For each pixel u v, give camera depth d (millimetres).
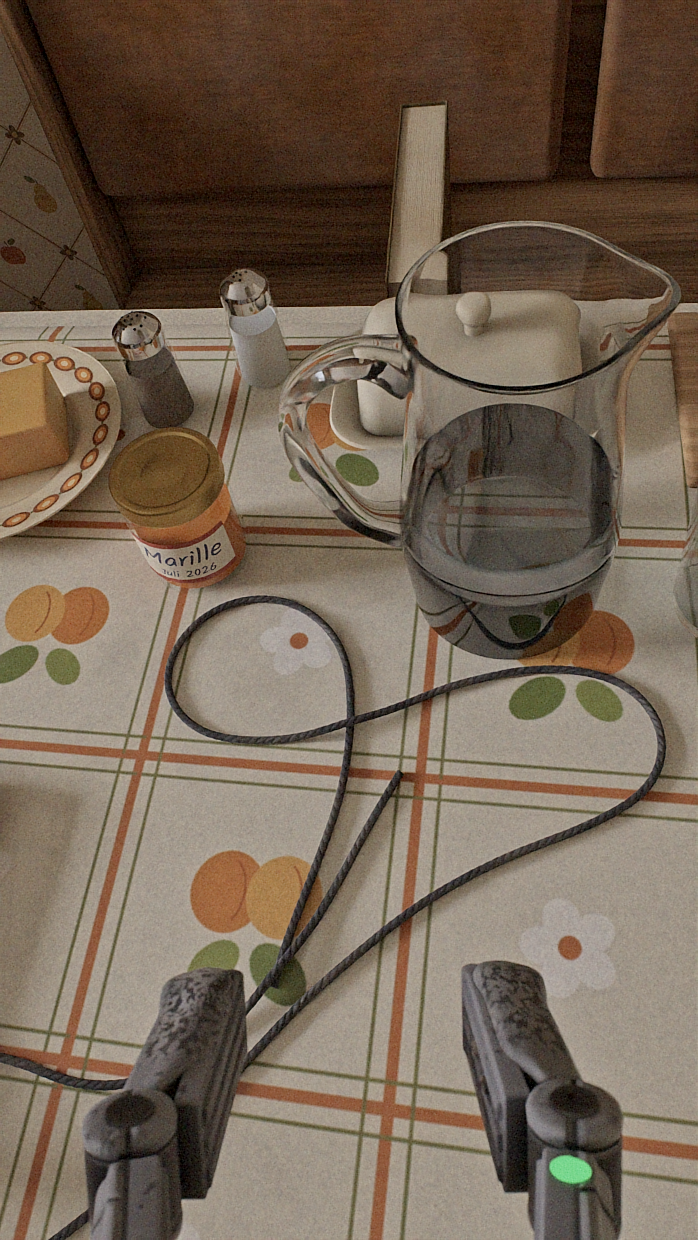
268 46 922
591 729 482
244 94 970
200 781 496
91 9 911
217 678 528
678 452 567
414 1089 405
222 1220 388
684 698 484
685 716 478
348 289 1169
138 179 1079
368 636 529
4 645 559
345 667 515
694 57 876
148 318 570
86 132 1033
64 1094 423
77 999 445
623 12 850
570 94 961
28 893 476
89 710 528
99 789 501
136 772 504
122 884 472
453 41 894
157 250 1214
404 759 487
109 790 500
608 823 455
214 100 980
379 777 483
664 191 1043
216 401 642
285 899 457
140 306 1206
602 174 999
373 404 575
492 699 498
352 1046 418
